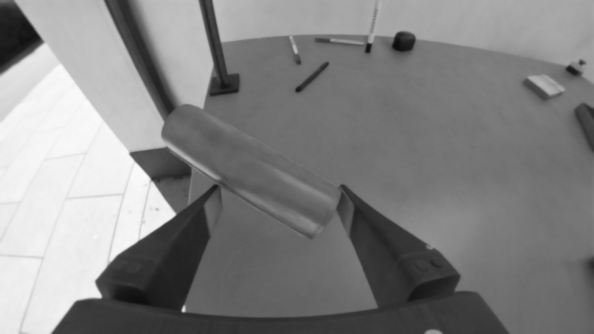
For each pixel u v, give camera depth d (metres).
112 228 1.062
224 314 0.197
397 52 0.545
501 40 0.726
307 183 0.112
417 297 0.054
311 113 0.376
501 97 0.449
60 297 0.787
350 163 0.314
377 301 0.072
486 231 0.243
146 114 0.876
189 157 0.116
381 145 0.335
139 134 0.964
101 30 0.537
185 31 0.626
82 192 1.195
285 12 0.633
